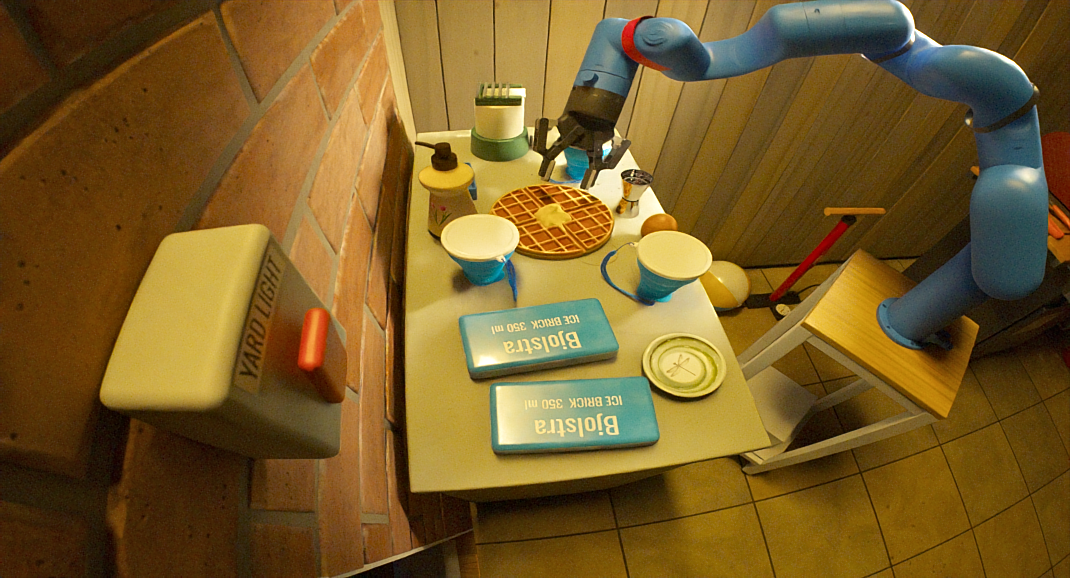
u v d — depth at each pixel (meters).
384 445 0.422
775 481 1.148
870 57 0.453
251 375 0.114
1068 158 0.715
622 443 0.421
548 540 1.041
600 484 0.803
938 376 0.586
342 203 0.378
